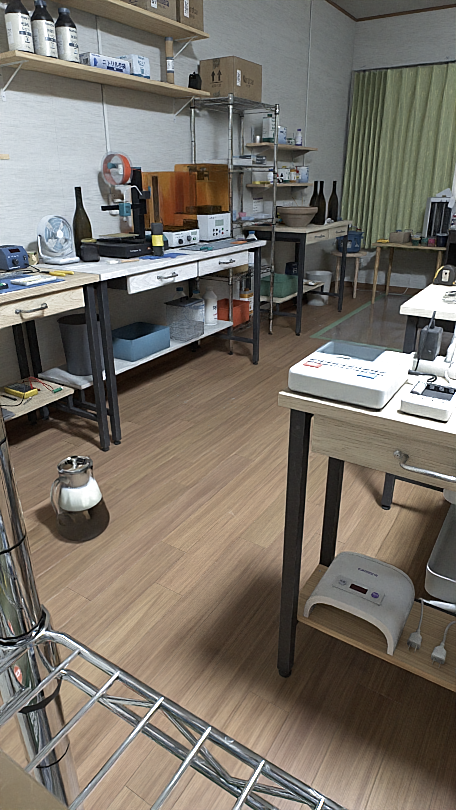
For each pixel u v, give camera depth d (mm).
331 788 963
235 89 2825
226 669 1205
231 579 1479
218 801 944
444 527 1448
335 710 1109
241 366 3151
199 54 2903
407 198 4777
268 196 3898
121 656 1239
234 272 3261
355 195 4953
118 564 1539
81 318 2407
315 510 1784
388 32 4436
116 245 2268
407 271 5048
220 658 1234
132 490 1905
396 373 860
